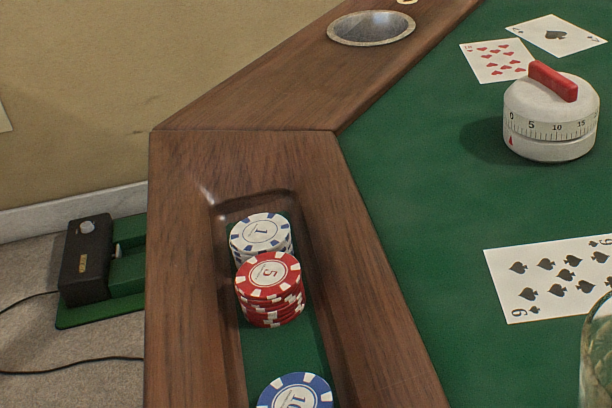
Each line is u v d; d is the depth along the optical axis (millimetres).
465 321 392
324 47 696
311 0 1595
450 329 388
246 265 412
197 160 533
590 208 471
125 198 1702
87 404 1261
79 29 1475
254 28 1589
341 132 574
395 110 600
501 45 697
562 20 740
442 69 661
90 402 1264
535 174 508
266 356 386
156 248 447
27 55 1471
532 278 417
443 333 386
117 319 1436
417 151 543
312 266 441
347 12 772
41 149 1588
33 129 1558
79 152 1619
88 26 1477
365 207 477
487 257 435
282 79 641
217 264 445
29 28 1444
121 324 1424
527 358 368
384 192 500
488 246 444
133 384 1293
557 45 689
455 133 562
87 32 1483
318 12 1616
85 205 1679
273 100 608
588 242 441
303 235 468
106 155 1643
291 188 496
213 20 1551
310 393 348
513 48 689
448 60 677
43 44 1469
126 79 1562
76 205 1672
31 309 1476
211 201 487
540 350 372
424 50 686
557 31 717
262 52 1626
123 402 1260
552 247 439
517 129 512
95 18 1473
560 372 359
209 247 445
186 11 1523
